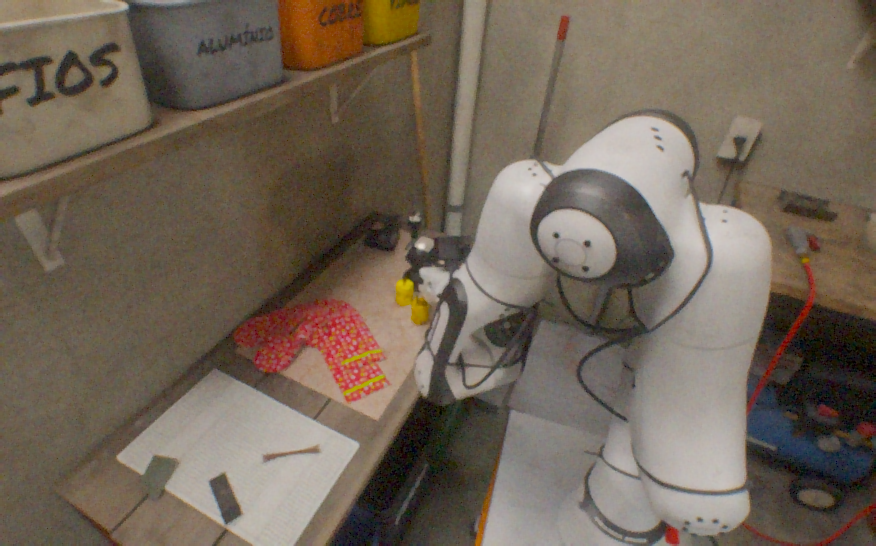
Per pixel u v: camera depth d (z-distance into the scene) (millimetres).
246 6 505
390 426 786
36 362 602
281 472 708
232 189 818
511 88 1561
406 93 1301
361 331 939
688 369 434
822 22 1134
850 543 1382
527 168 475
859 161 1255
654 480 484
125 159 428
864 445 1315
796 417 1309
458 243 835
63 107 378
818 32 1147
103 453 719
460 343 612
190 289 803
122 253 665
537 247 399
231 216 837
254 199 877
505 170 490
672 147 398
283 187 943
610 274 367
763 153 1343
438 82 1475
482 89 1608
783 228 1186
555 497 812
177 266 761
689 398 452
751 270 369
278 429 765
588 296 1898
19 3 456
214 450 730
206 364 867
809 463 1381
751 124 1285
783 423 1375
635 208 343
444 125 1637
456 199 1815
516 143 1664
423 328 974
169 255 740
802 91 1225
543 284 532
